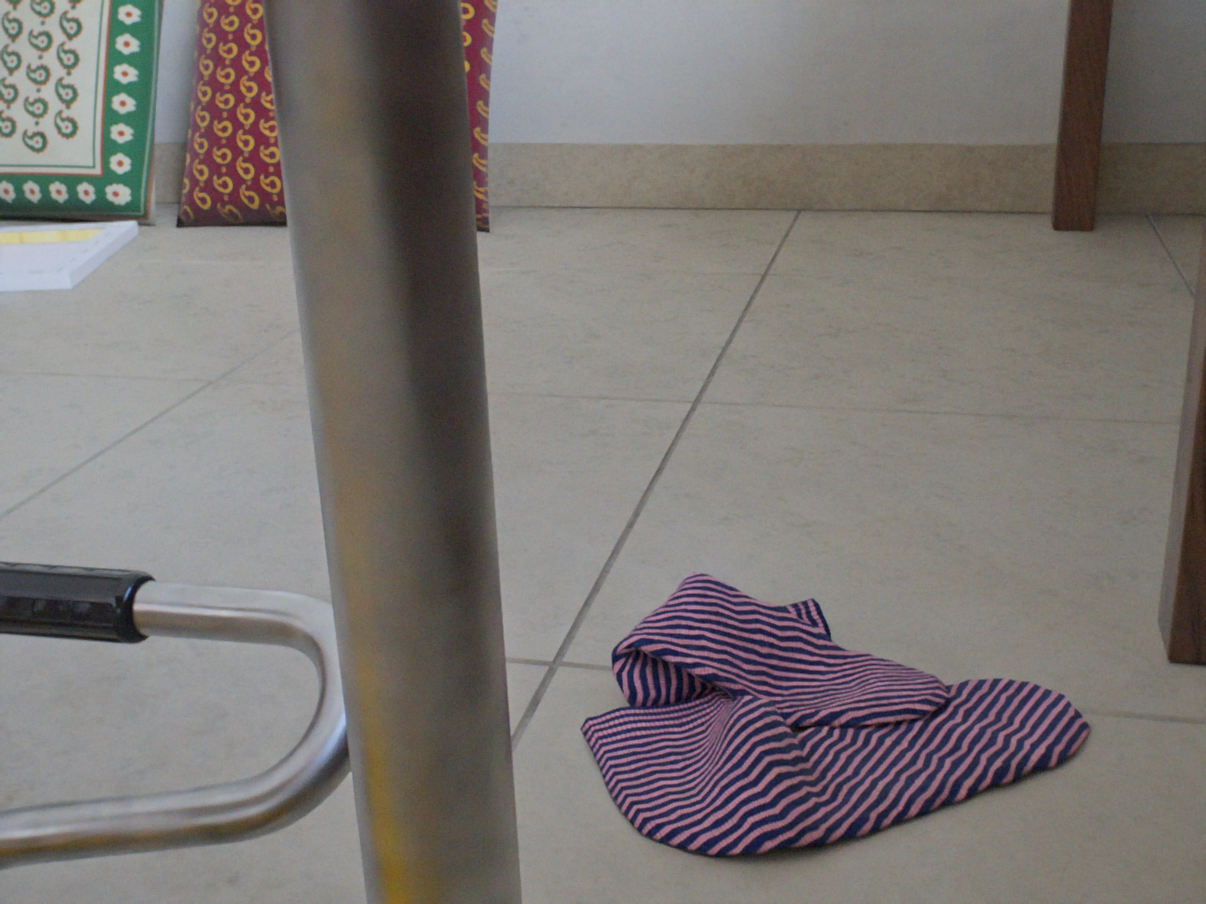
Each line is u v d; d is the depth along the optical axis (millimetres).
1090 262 1596
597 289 1559
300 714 739
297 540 949
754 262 1653
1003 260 1619
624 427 1136
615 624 820
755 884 597
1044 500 968
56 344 1426
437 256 150
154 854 631
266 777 337
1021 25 1792
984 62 1818
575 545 926
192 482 1055
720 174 1937
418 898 177
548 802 657
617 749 683
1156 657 763
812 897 588
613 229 1855
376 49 141
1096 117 1695
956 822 632
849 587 854
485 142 1864
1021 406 1150
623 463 1061
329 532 164
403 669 165
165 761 702
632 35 1910
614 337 1379
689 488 1010
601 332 1397
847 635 798
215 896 602
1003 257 1633
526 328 1421
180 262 1760
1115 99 1798
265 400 1233
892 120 1871
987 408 1148
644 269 1639
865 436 1097
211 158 1906
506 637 811
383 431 155
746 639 738
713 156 1931
